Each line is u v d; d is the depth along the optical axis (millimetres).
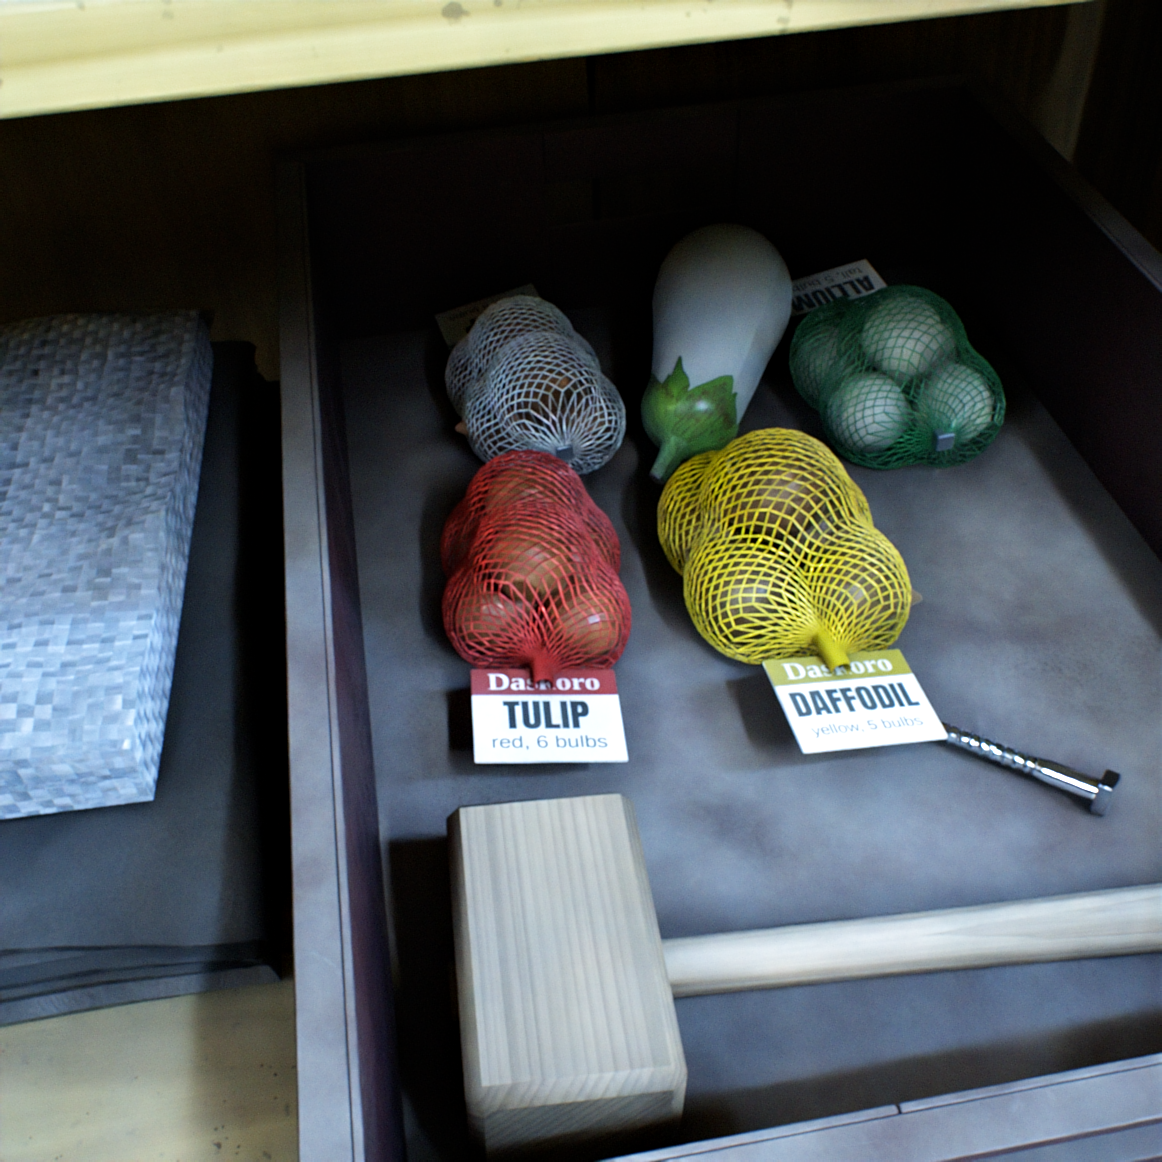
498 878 450
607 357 792
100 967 483
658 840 537
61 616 531
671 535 625
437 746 578
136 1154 467
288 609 480
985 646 607
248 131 793
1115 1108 334
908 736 539
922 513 676
